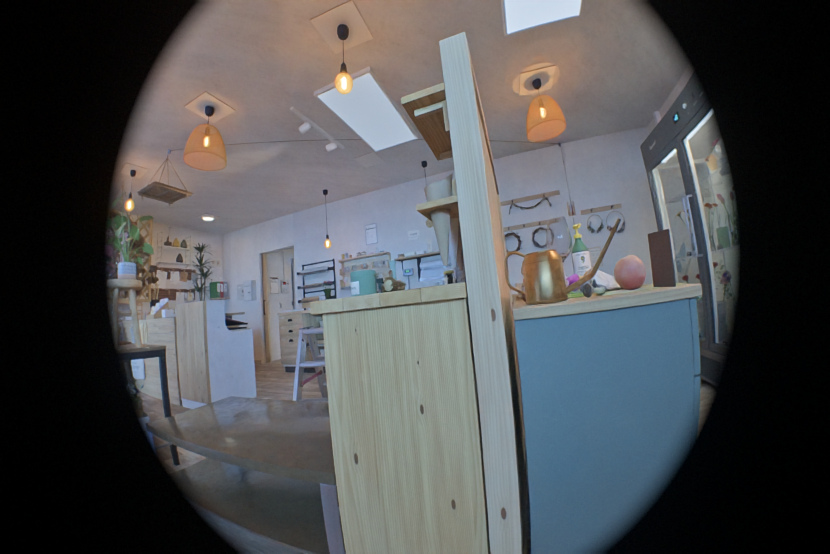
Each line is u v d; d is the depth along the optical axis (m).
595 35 2.072
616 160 3.664
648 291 0.580
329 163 3.788
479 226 0.700
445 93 0.781
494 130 3.457
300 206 5.214
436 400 0.722
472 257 0.700
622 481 0.549
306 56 2.057
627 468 0.549
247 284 5.632
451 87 0.756
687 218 1.839
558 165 3.929
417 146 3.637
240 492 1.125
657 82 2.615
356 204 5.019
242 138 2.925
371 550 0.746
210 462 1.374
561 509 0.588
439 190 0.794
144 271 4.172
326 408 1.384
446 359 0.722
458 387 0.706
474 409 0.688
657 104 3.019
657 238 0.616
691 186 1.780
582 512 0.571
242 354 3.175
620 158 3.647
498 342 0.663
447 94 0.758
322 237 5.215
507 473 0.629
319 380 2.460
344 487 0.791
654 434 0.537
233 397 1.643
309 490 1.165
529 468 0.622
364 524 0.760
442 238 0.800
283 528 0.915
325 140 3.242
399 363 0.764
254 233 5.852
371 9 1.762
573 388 0.608
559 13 1.837
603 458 0.570
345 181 4.409
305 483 1.220
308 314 4.587
